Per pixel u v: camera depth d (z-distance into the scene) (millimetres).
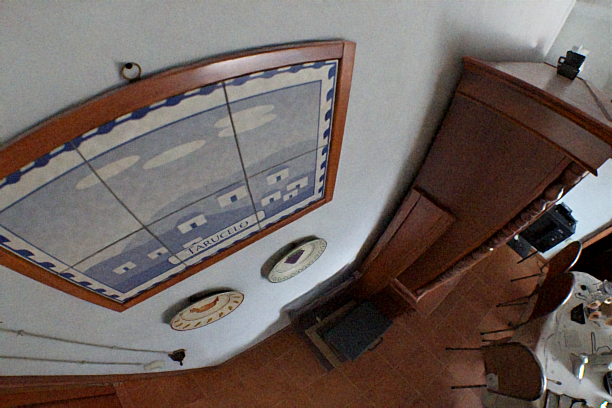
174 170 217
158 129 176
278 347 1624
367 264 1209
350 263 1207
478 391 1233
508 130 407
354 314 1170
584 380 664
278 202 372
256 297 702
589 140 261
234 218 334
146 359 573
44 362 273
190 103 178
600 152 251
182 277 349
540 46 810
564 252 1226
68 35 89
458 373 1370
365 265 1230
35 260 161
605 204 1193
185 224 280
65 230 171
